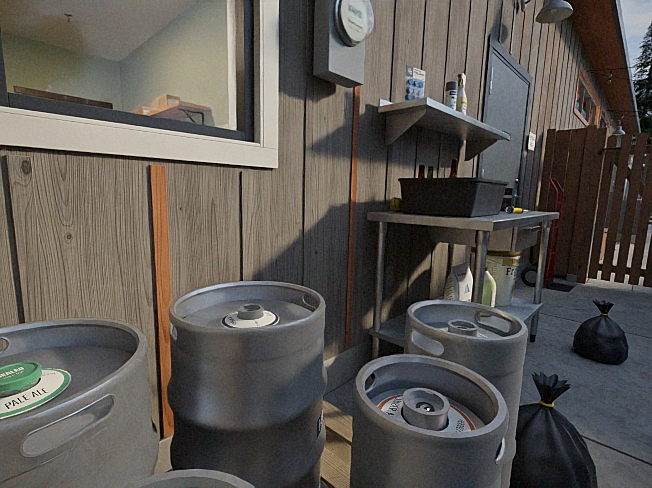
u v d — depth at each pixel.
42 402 0.523
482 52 2.559
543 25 3.610
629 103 8.332
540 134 4.061
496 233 1.705
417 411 0.475
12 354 0.687
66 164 0.840
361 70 1.419
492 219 1.393
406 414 0.493
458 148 2.457
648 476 1.230
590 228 3.912
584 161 3.895
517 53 3.126
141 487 0.320
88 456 0.472
